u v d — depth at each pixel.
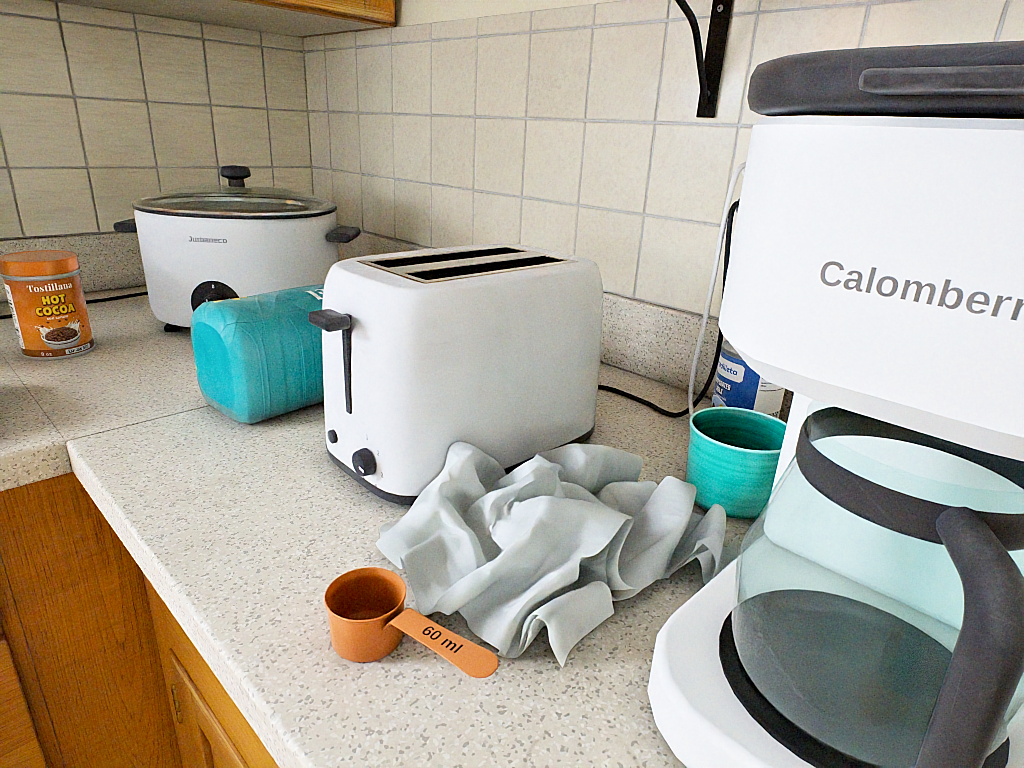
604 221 0.878
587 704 0.370
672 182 0.792
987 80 0.166
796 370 0.237
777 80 0.225
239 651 0.394
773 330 0.241
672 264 0.819
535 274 0.558
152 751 0.869
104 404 0.715
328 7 0.981
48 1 1.002
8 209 1.042
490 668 0.348
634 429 0.720
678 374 0.836
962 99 0.184
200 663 0.587
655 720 0.346
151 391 0.754
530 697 0.372
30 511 0.678
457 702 0.367
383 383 0.508
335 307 0.540
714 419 0.602
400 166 1.165
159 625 0.788
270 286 0.926
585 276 0.597
